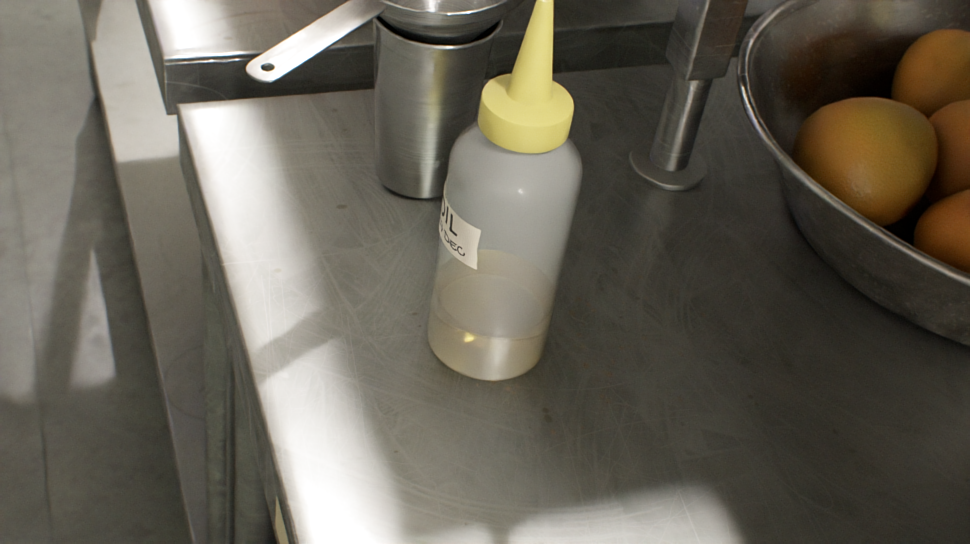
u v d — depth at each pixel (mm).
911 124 735
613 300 695
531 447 610
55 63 2263
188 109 774
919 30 858
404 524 568
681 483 605
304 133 772
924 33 859
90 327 1807
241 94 849
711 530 587
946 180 754
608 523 582
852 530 598
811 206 695
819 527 597
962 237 690
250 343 637
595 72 863
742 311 702
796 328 697
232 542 1047
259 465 631
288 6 876
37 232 1938
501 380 640
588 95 842
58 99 2187
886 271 675
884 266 673
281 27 855
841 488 616
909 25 856
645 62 945
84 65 2270
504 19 900
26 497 1587
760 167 805
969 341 690
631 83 859
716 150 813
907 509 612
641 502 593
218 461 1129
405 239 711
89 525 1568
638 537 579
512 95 552
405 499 578
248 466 930
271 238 697
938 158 755
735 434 633
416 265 696
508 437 613
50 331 1793
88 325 1810
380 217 722
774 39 792
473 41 720
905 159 731
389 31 663
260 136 764
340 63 858
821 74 833
